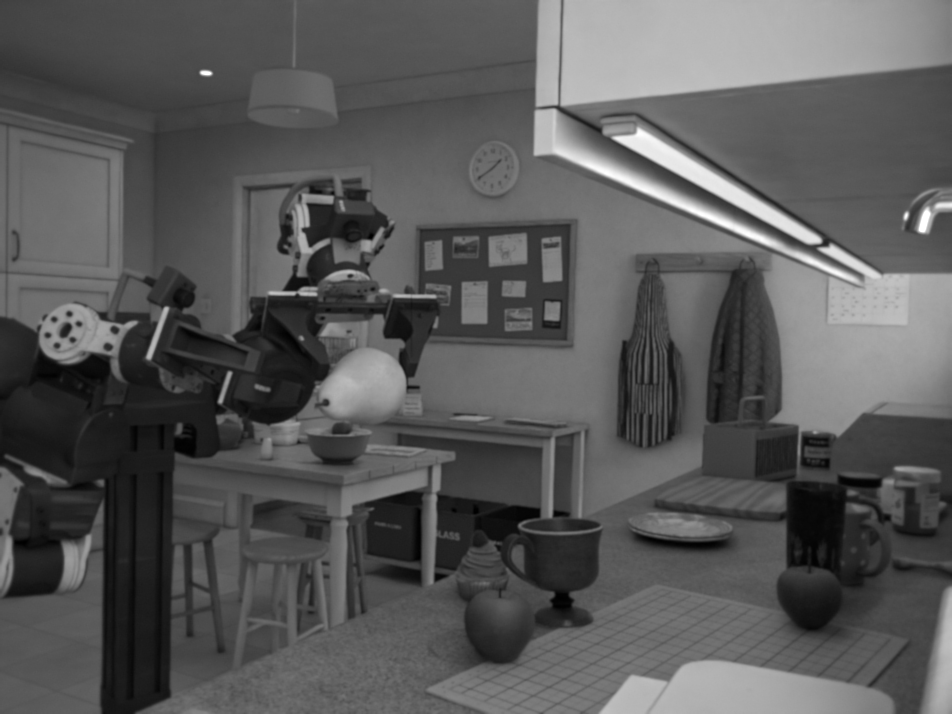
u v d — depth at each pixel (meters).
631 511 1.635
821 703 0.529
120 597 1.003
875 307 3.620
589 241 4.229
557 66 0.665
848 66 0.565
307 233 0.861
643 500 1.745
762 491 1.790
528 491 4.413
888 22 0.553
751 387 3.758
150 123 5.607
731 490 1.791
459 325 4.575
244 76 4.662
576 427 4.099
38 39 4.134
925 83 0.578
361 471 2.981
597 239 4.209
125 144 4.742
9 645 3.375
